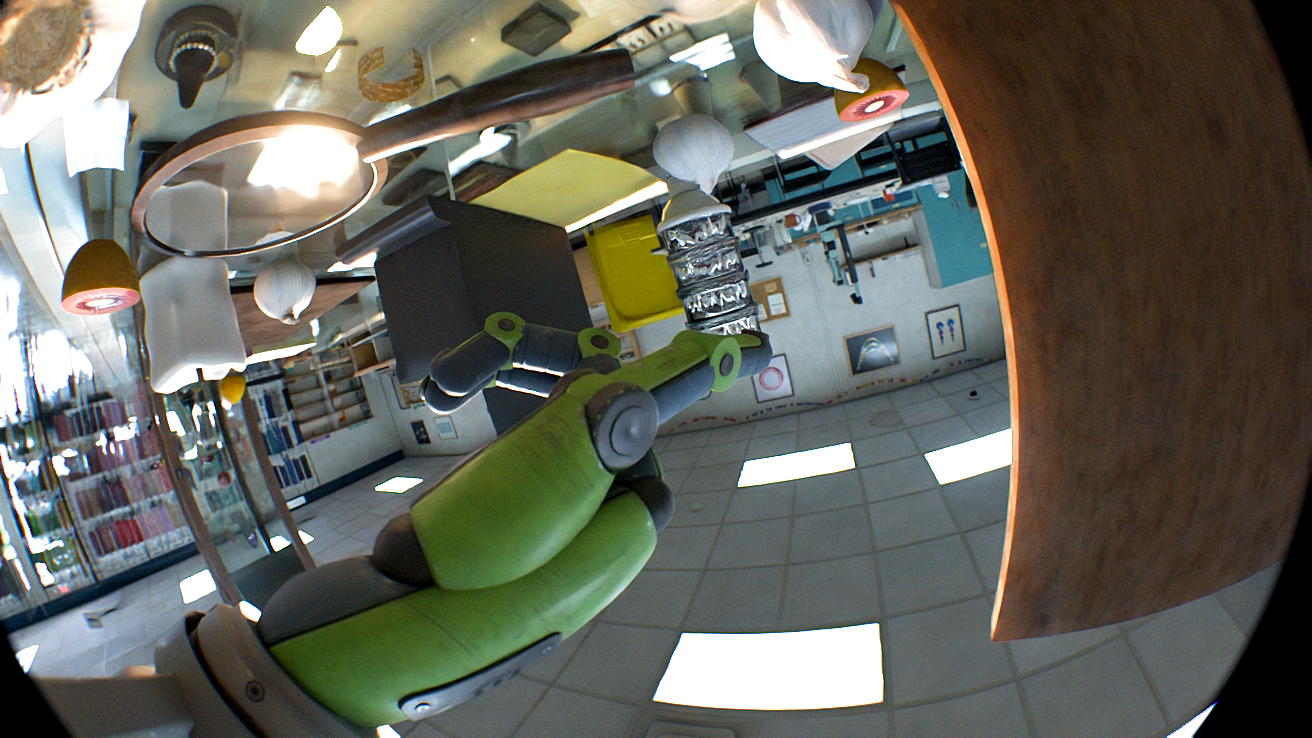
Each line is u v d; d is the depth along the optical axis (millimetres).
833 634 1606
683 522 3385
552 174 281
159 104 315
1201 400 51
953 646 1132
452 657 54
